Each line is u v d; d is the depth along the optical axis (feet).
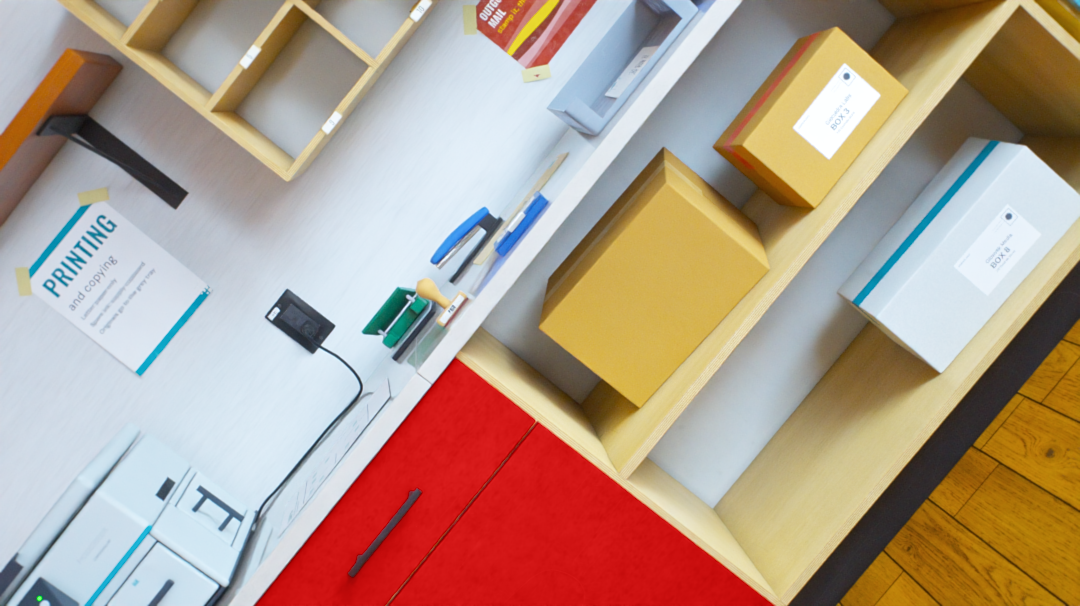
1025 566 6.303
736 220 7.649
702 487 8.934
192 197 8.378
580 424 7.809
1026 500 6.656
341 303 8.586
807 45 7.439
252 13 8.204
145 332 8.481
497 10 8.366
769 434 8.917
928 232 7.555
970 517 6.980
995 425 7.384
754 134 7.165
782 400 8.886
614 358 7.438
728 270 7.234
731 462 8.924
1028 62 7.529
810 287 8.772
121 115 8.251
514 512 7.005
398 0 8.278
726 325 7.220
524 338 8.638
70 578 7.171
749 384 8.844
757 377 8.841
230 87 7.363
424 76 8.394
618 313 7.347
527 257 6.736
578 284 7.300
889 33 8.424
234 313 8.528
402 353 7.898
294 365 8.624
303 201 8.451
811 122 7.196
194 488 8.085
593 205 8.536
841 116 7.214
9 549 8.642
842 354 8.855
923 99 6.959
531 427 7.003
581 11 8.414
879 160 6.945
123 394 8.545
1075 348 7.217
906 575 7.127
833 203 7.067
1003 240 7.328
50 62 8.156
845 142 7.237
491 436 6.923
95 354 8.484
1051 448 6.776
